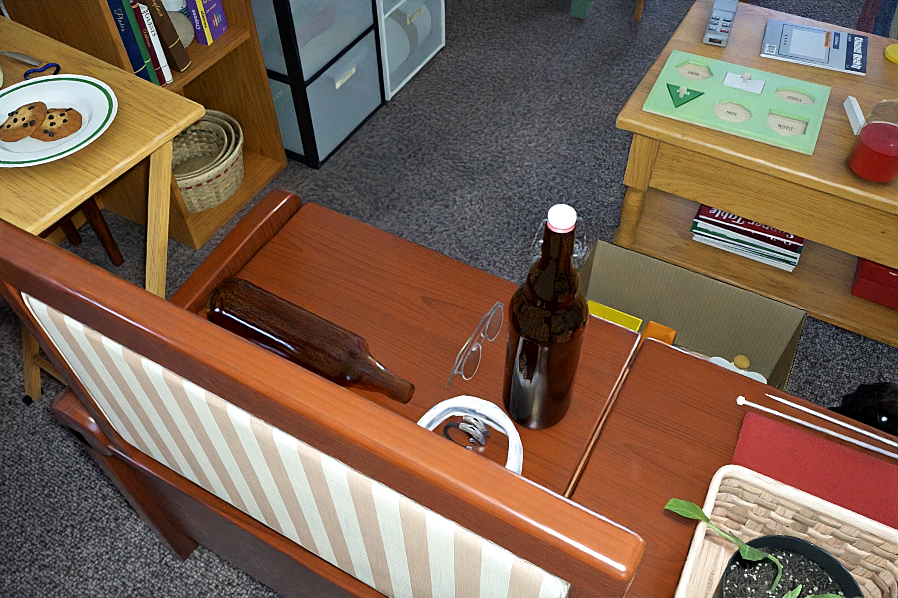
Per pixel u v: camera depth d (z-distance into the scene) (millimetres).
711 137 1272
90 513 1327
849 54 1418
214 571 1258
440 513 491
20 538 1299
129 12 1351
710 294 1400
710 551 804
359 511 586
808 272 1506
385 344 995
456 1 2451
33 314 678
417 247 1108
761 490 729
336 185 1879
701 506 842
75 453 1405
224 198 1814
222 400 577
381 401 938
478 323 1015
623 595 443
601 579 434
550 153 1947
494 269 1689
